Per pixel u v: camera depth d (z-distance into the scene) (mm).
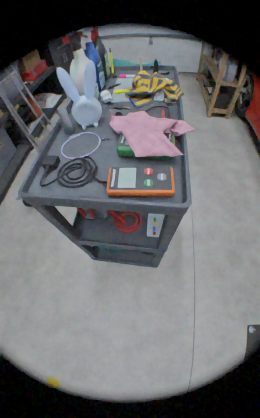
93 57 561
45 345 958
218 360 843
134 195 396
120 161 468
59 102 2290
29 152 1868
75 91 456
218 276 1085
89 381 846
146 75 603
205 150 1651
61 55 2119
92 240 744
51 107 2205
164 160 457
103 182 425
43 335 989
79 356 922
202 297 1034
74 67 499
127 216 788
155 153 425
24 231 1370
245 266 1096
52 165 458
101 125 559
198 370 831
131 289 1097
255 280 1043
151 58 2504
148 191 384
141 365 879
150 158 465
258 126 1420
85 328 1001
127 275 1142
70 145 521
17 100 1562
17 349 942
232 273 1084
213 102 1745
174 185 414
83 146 513
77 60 491
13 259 1257
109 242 733
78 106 490
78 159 486
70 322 1022
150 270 1146
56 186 444
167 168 407
